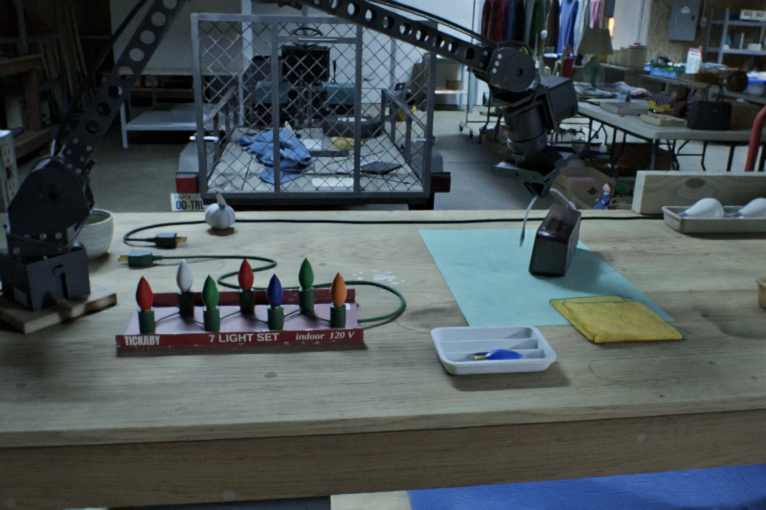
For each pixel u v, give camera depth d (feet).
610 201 13.804
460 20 30.498
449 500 4.426
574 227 3.641
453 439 2.399
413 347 2.760
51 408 2.248
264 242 3.923
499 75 3.311
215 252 3.737
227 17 9.589
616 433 2.491
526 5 23.410
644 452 2.540
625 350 2.793
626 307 3.131
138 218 4.278
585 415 2.396
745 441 2.595
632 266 3.751
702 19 32.081
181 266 2.871
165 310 2.978
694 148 23.305
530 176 3.520
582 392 2.469
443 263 3.688
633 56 17.138
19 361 2.532
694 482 4.815
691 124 11.256
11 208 2.722
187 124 19.915
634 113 12.747
